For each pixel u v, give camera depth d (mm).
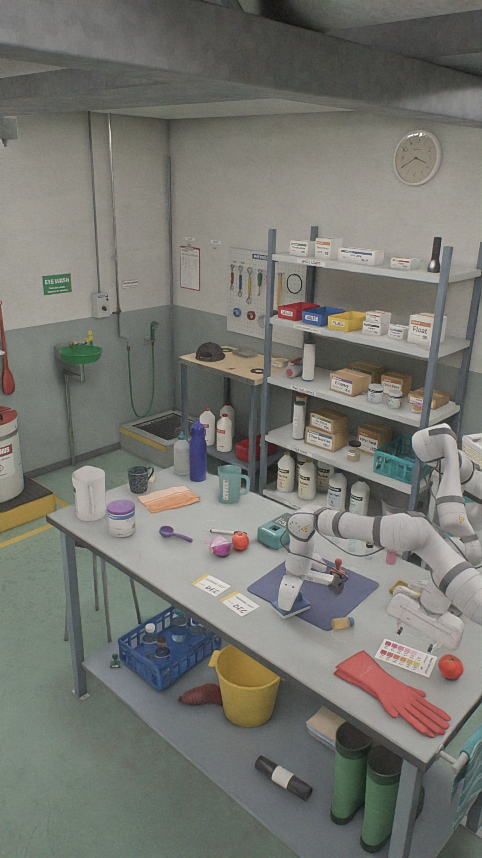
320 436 4063
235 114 4195
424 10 390
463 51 519
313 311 3927
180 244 5004
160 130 4721
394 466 3679
